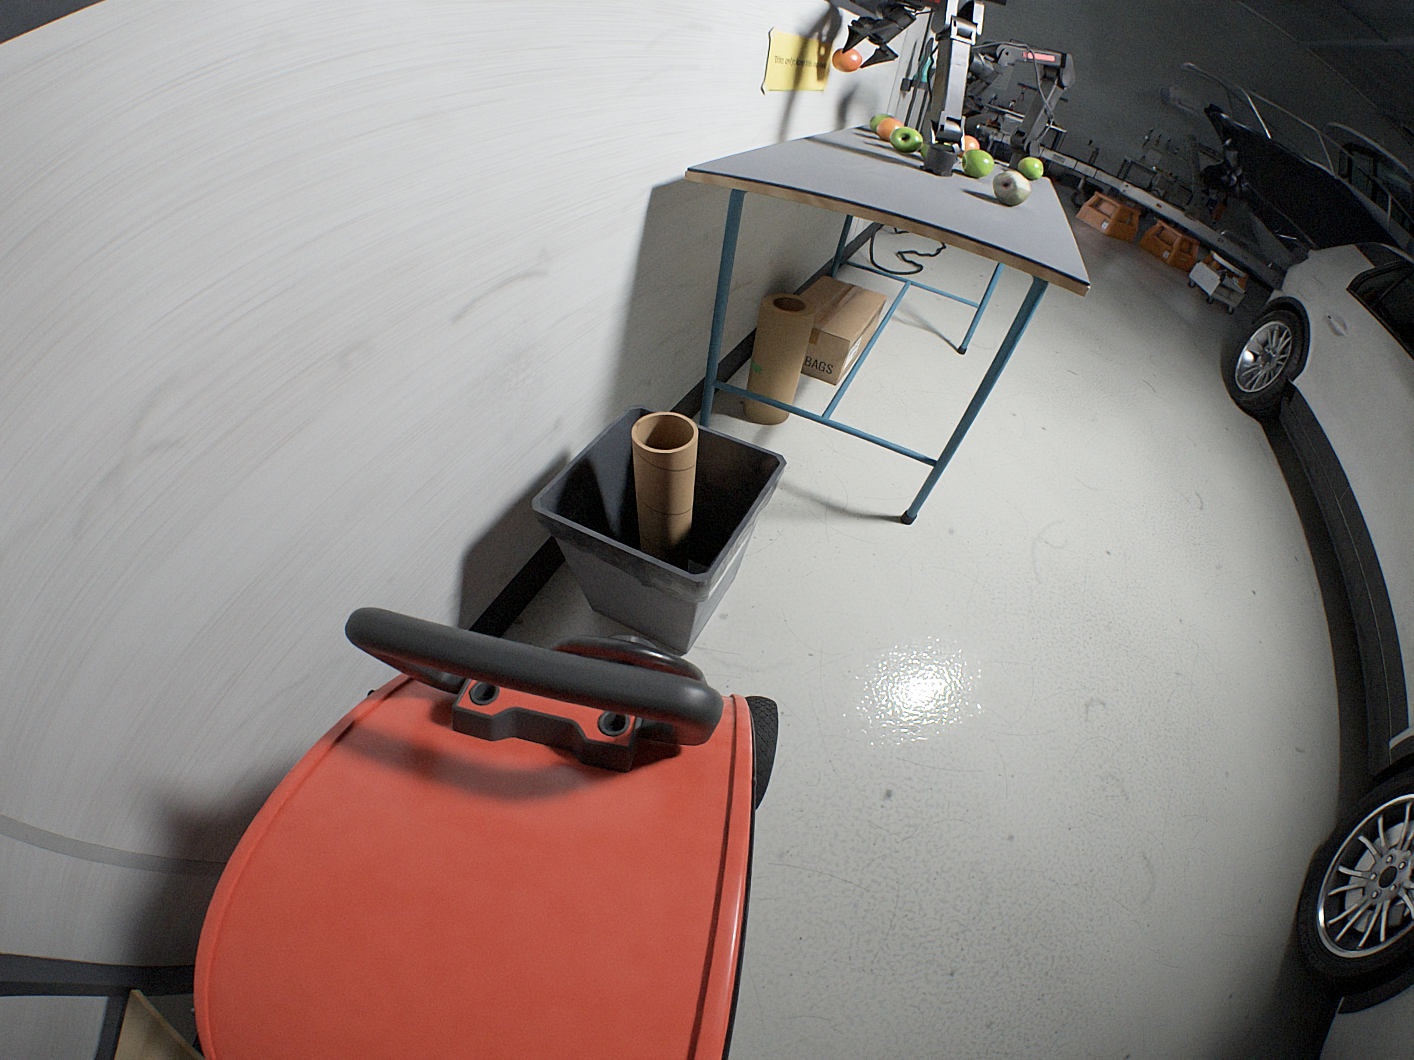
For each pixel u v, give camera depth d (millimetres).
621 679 196
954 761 879
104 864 216
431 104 325
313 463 439
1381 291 2111
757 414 1374
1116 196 5280
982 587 1132
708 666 971
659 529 808
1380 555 845
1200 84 3283
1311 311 1340
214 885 397
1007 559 1189
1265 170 2507
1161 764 867
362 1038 99
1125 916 658
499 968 143
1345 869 475
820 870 748
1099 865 736
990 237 602
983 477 1360
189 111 143
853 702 946
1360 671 1011
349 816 185
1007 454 1434
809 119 1048
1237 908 610
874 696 956
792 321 1101
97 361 193
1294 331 1477
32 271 100
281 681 490
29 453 157
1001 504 1302
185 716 359
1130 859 737
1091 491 1378
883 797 833
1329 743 855
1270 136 2091
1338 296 1139
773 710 750
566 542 735
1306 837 684
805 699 944
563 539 727
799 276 1683
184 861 347
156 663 318
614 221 679
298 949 122
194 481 319
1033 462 1426
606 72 469
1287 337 1590
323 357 395
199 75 124
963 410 1543
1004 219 691
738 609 1053
